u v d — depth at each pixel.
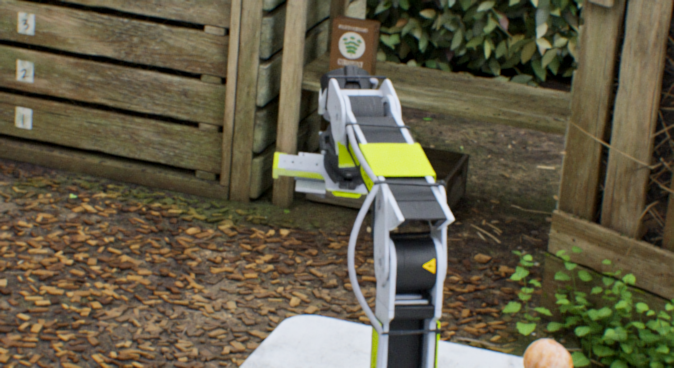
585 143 4.713
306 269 5.081
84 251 5.074
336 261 5.137
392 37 6.703
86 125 5.588
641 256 4.632
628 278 4.514
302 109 5.731
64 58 5.546
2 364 4.405
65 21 5.508
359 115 2.264
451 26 6.685
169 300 4.806
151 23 5.432
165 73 5.526
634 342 4.536
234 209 5.439
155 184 5.544
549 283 4.840
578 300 4.636
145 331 4.635
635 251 4.642
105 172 5.584
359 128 2.229
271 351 2.811
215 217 5.382
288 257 5.148
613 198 4.684
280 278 5.009
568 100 5.439
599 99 4.659
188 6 5.375
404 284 2.094
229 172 5.461
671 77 4.533
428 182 2.114
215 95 5.430
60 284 4.847
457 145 6.127
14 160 5.670
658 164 4.589
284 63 5.341
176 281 4.930
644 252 4.624
